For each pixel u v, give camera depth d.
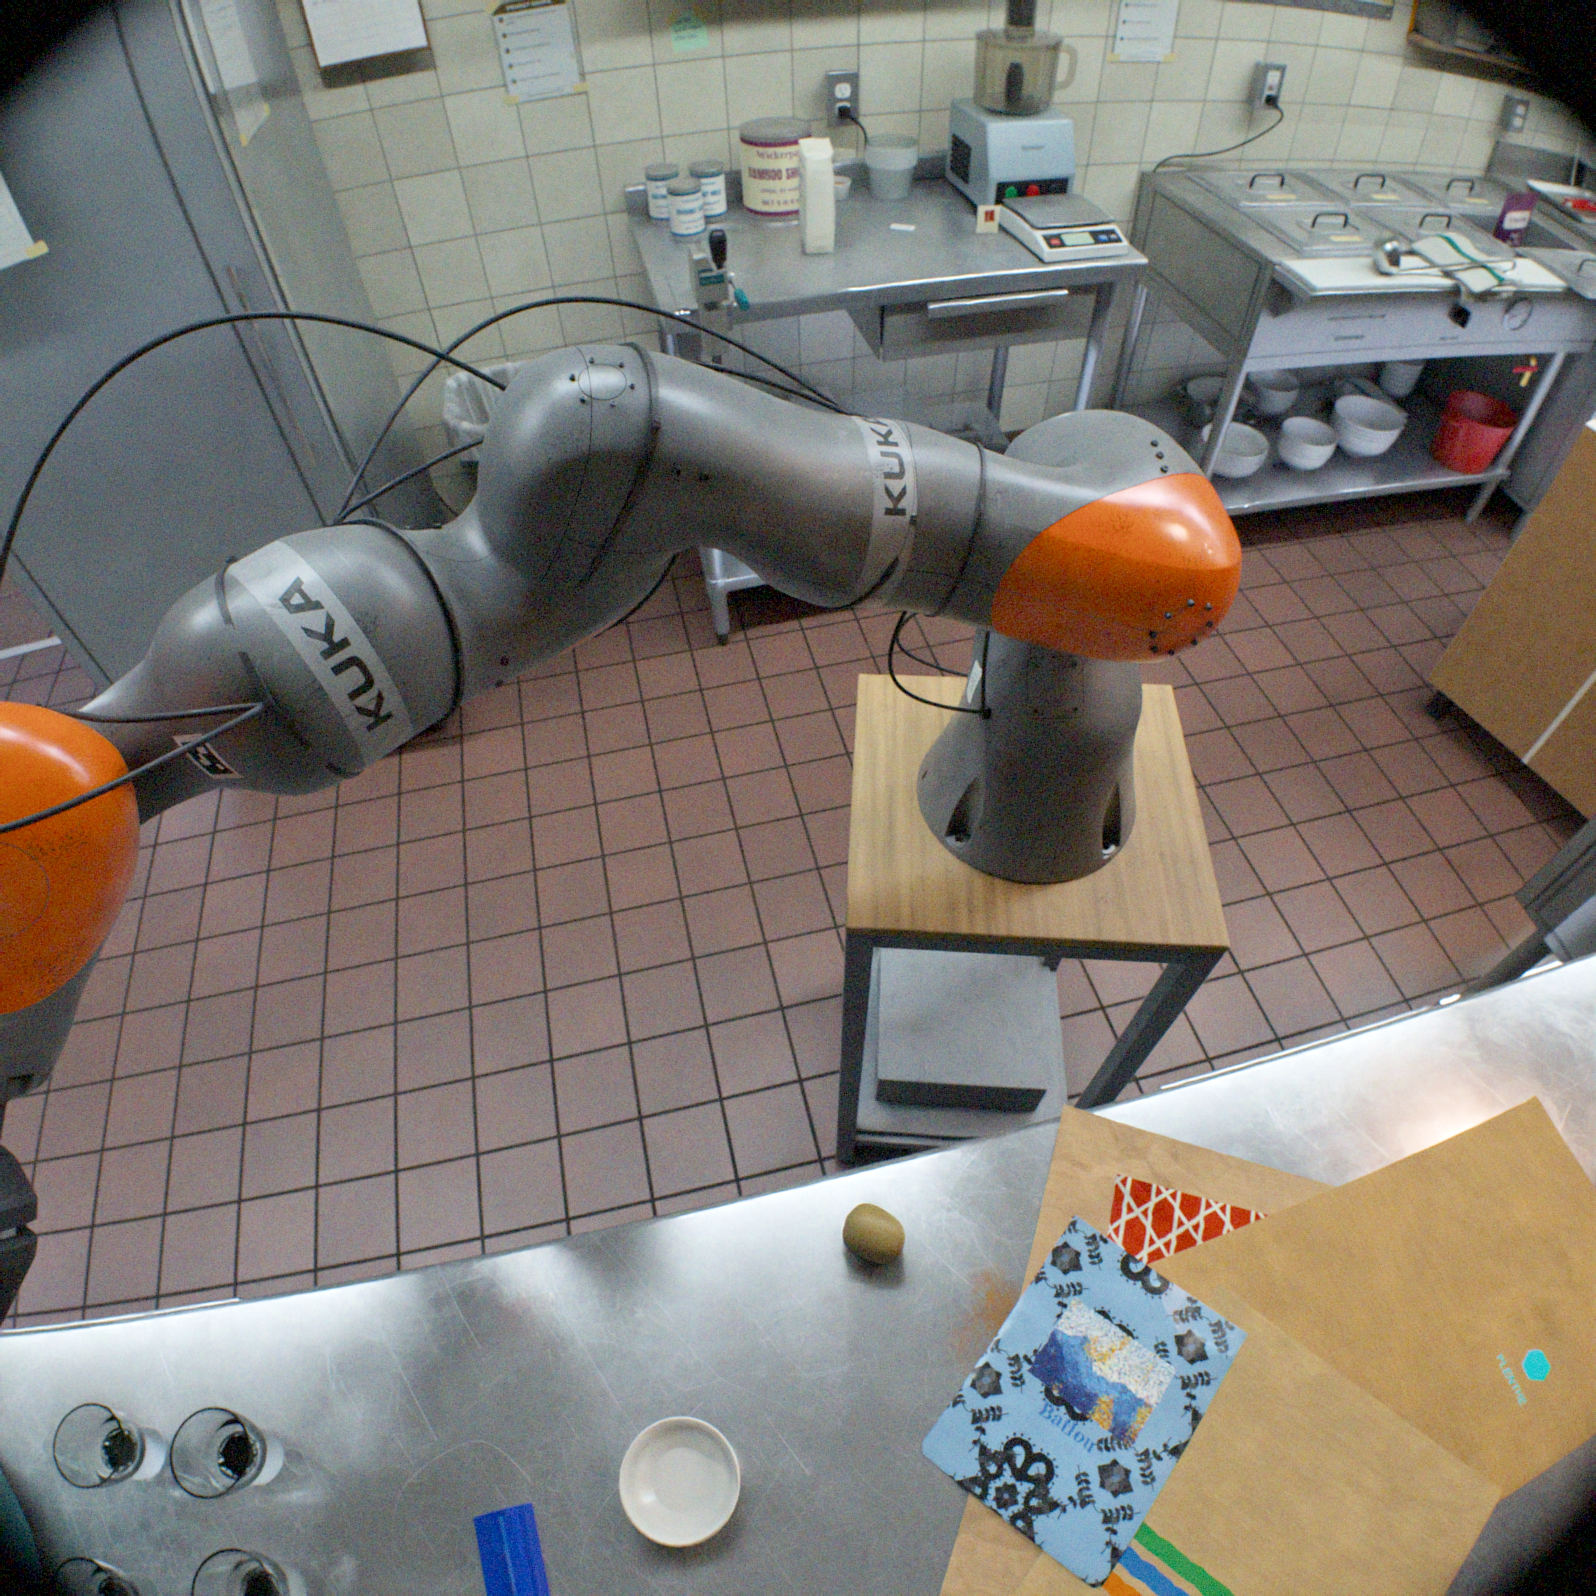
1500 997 0.812
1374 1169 0.729
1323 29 1.932
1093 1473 0.609
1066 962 1.849
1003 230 1.883
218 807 2.177
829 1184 0.747
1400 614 2.430
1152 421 2.668
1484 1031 0.794
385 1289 0.706
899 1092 1.502
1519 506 2.731
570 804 2.139
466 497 2.515
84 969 0.452
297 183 1.548
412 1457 0.633
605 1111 1.703
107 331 1.317
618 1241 0.726
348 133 1.759
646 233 1.935
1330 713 2.220
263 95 1.392
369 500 0.561
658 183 1.882
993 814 0.932
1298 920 1.881
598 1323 0.689
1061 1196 0.731
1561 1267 0.664
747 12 1.751
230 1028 1.826
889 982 1.562
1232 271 1.967
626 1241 0.726
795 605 2.525
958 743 0.941
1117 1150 0.751
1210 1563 0.569
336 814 2.149
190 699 0.470
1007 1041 1.491
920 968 1.575
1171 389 2.733
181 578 1.696
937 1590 0.575
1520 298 1.989
